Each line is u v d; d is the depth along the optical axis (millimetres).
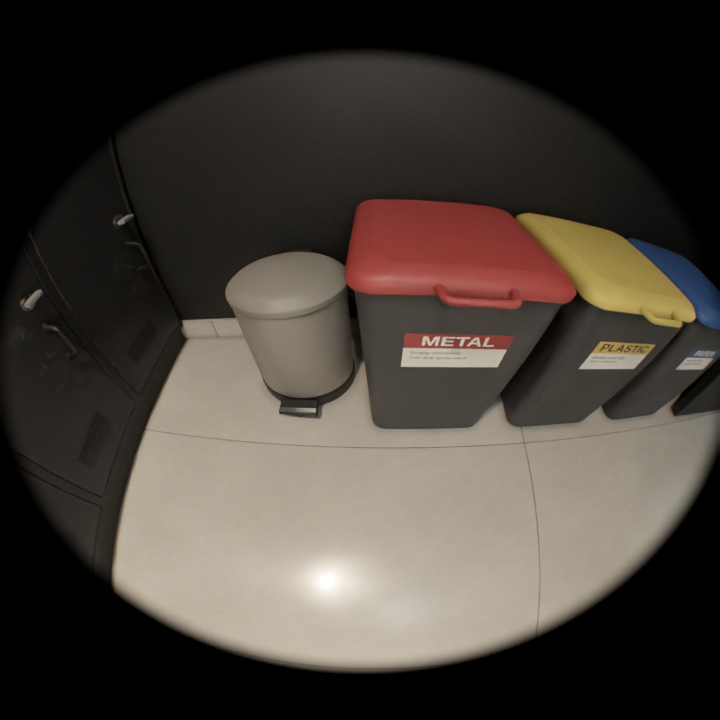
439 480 626
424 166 518
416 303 384
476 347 453
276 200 591
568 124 365
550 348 496
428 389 559
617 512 506
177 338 896
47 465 339
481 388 554
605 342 420
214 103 367
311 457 672
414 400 595
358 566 495
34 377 341
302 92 372
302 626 387
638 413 665
